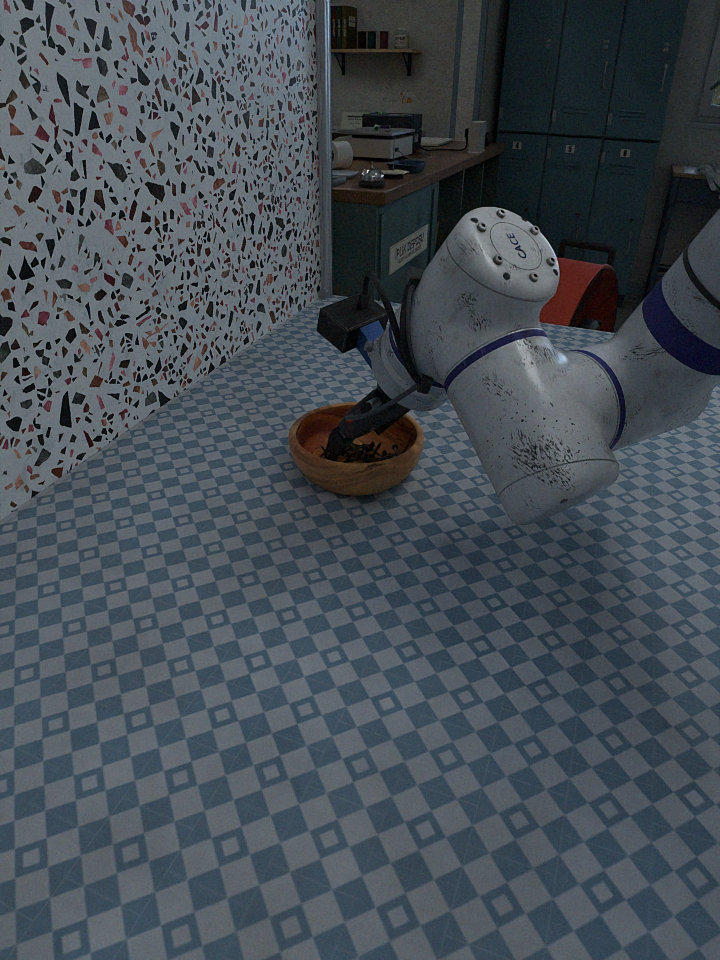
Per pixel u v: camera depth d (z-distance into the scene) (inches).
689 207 145.59
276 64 41.47
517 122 136.55
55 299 28.59
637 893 15.36
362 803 17.44
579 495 19.04
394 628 23.06
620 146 131.36
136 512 28.88
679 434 35.70
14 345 26.99
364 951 14.31
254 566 25.85
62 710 19.82
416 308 21.72
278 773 18.18
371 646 22.33
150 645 22.21
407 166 84.80
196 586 24.80
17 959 13.90
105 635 22.56
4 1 22.70
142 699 20.27
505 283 18.97
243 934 14.57
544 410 19.23
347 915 14.98
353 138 97.39
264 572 25.55
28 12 23.77
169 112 32.88
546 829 16.81
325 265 55.06
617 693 20.63
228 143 38.48
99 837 16.45
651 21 117.99
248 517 28.66
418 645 22.39
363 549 26.84
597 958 14.14
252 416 36.93
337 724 19.61
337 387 40.38
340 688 20.78
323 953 14.26
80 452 32.26
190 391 39.72
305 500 29.83
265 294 47.01
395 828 16.84
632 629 23.05
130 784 17.77
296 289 51.66
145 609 23.70
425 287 21.14
